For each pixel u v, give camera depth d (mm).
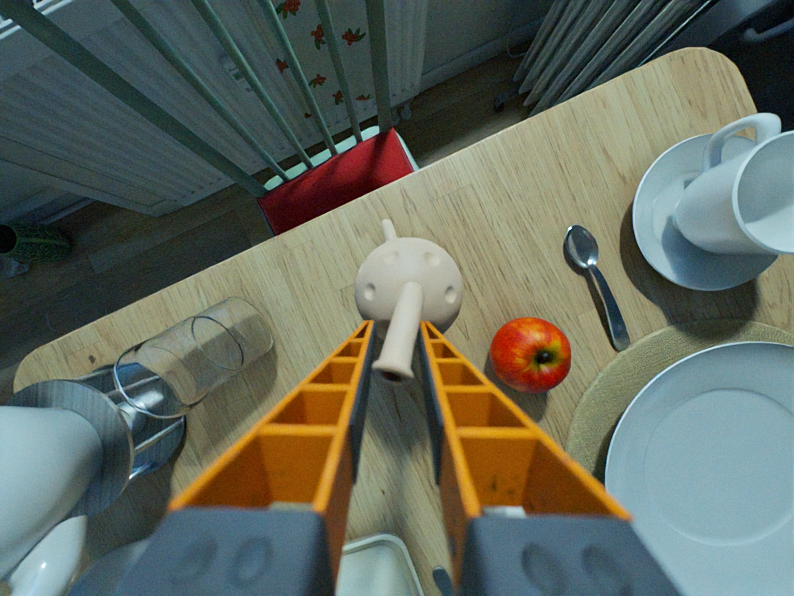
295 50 554
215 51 500
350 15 524
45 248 964
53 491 175
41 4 361
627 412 241
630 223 260
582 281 264
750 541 257
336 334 275
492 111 981
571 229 258
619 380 264
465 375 81
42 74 430
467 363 80
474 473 56
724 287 240
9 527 156
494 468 55
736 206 189
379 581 245
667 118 255
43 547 172
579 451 269
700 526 260
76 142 550
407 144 996
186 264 1045
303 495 60
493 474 56
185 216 1037
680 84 253
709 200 205
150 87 510
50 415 200
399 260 152
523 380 214
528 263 265
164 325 281
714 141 221
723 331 259
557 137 259
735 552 256
